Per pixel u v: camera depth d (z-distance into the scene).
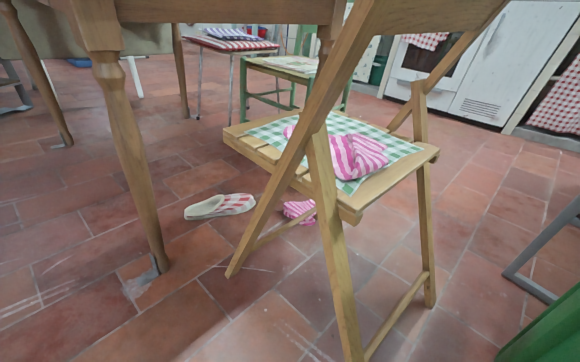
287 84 2.579
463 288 0.803
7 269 0.743
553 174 1.448
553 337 0.367
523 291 0.815
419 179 0.630
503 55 1.741
